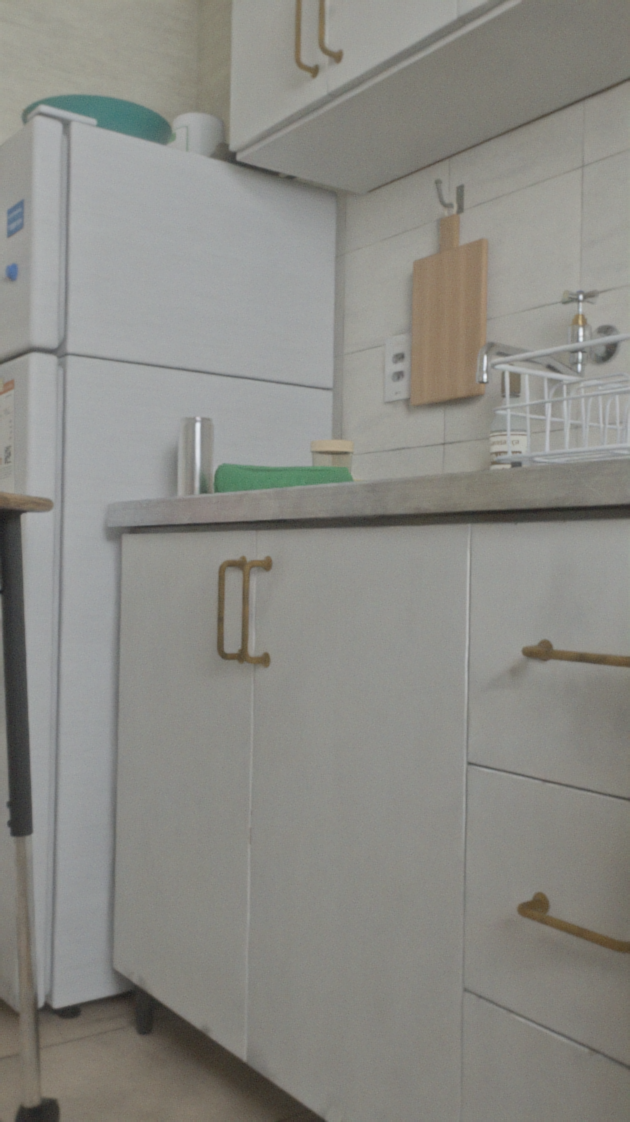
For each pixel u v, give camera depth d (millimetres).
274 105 1815
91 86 2510
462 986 1145
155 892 1699
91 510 1859
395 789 1235
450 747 1163
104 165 1870
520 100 1682
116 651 1888
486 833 1117
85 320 1851
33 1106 1457
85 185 1850
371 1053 1261
